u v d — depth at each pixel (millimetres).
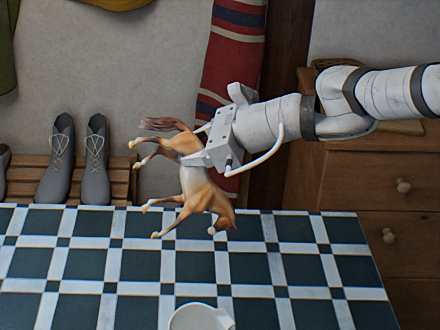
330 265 1270
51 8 1798
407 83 756
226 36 1764
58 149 1831
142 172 2048
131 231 1337
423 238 1677
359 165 1571
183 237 1327
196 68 1889
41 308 1145
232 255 1285
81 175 1887
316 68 1823
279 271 1250
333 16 1826
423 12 1826
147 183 2068
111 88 1913
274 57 1877
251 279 1228
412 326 1818
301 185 1826
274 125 914
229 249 1300
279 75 1903
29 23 1816
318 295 1198
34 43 1844
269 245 1315
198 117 1924
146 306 1158
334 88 866
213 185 990
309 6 1809
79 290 1186
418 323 1813
